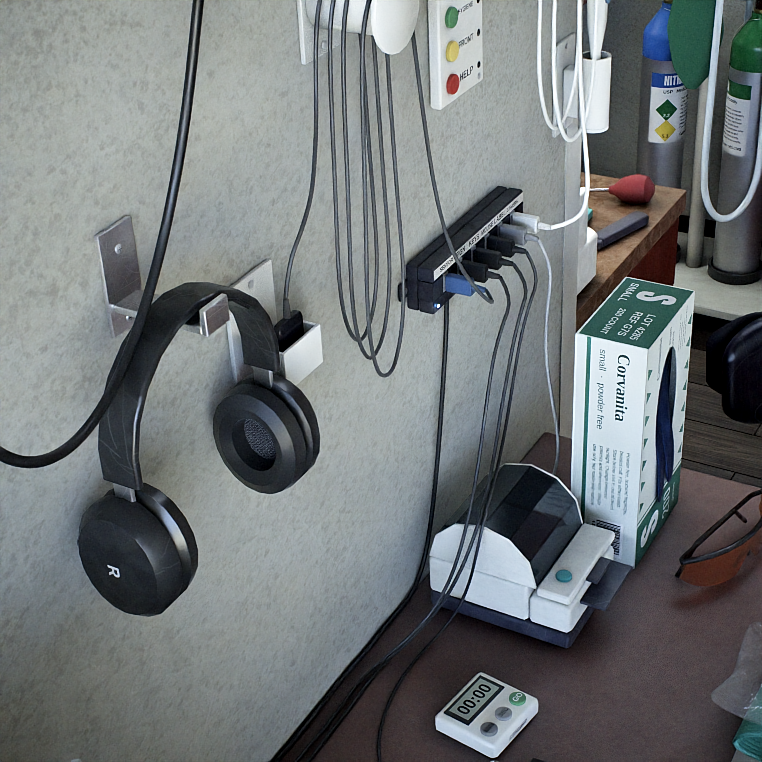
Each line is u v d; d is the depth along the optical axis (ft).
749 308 10.905
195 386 3.170
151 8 2.738
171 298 2.773
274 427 3.074
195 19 2.572
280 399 3.113
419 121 3.827
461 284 3.950
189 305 2.747
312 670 4.020
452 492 4.629
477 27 3.909
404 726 4.014
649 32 10.646
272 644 3.772
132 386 2.671
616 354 4.192
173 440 3.142
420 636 4.333
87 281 2.757
